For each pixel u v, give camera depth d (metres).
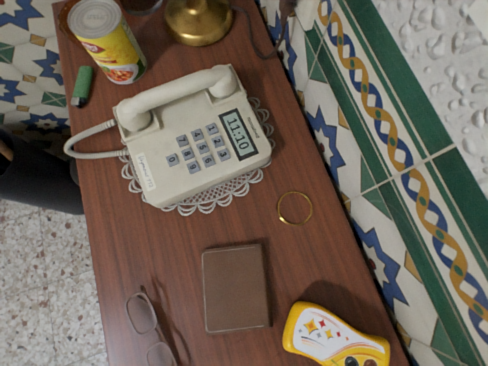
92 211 0.398
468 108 0.179
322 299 0.366
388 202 0.302
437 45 0.187
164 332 0.349
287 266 0.378
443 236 0.237
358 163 0.341
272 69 0.468
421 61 0.203
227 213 0.398
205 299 0.349
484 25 0.154
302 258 0.381
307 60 0.395
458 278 0.234
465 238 0.214
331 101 0.361
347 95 0.318
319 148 0.452
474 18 0.158
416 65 0.209
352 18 0.268
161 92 0.357
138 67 0.443
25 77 0.697
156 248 0.384
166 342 0.343
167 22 0.474
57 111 0.849
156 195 0.364
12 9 0.541
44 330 1.052
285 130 0.436
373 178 0.319
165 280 0.372
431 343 0.305
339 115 0.351
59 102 0.817
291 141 0.430
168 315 0.360
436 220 0.239
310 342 0.311
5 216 1.174
